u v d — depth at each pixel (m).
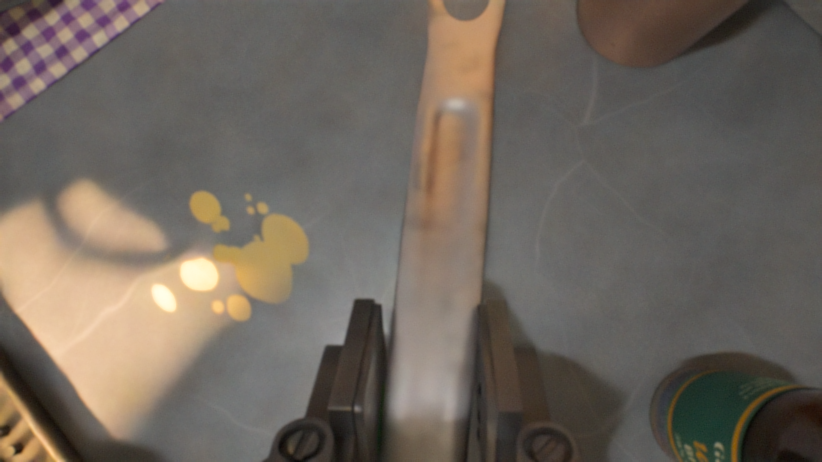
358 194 0.247
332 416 0.108
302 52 0.258
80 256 0.247
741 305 0.233
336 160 0.250
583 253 0.239
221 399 0.235
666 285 0.236
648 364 0.231
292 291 0.241
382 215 0.245
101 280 0.245
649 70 0.251
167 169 0.252
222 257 0.244
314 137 0.252
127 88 0.259
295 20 0.261
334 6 0.261
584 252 0.239
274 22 0.261
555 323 0.235
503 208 0.243
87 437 0.235
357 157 0.250
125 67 0.261
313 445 0.103
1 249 0.249
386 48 0.257
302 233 0.245
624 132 0.247
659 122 0.247
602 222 0.241
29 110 0.259
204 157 0.252
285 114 0.254
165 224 0.248
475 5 0.259
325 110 0.254
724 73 0.249
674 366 0.230
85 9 0.265
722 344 0.231
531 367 0.126
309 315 0.239
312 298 0.241
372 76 0.255
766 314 0.232
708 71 0.249
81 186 0.252
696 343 0.231
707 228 0.239
